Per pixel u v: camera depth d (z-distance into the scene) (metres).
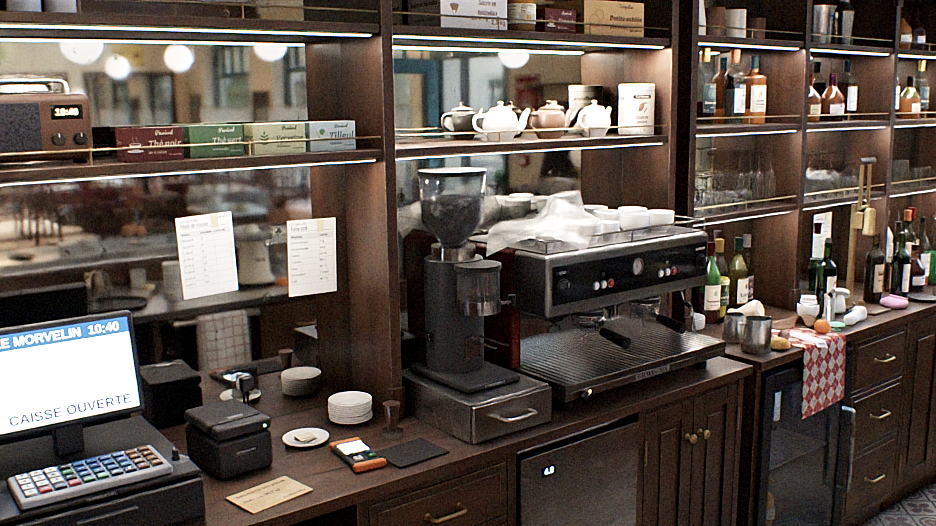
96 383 1.888
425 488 2.119
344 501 1.949
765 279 3.657
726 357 2.995
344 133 2.266
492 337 2.625
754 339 2.962
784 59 3.463
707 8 3.173
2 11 1.709
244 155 2.114
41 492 1.664
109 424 2.090
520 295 2.497
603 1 2.740
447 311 2.373
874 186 3.960
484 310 2.303
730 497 2.920
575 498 2.434
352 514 2.023
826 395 3.148
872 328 3.314
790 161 3.497
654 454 2.638
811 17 3.379
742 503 3.021
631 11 2.812
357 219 2.439
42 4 1.884
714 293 3.353
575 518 2.445
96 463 1.796
